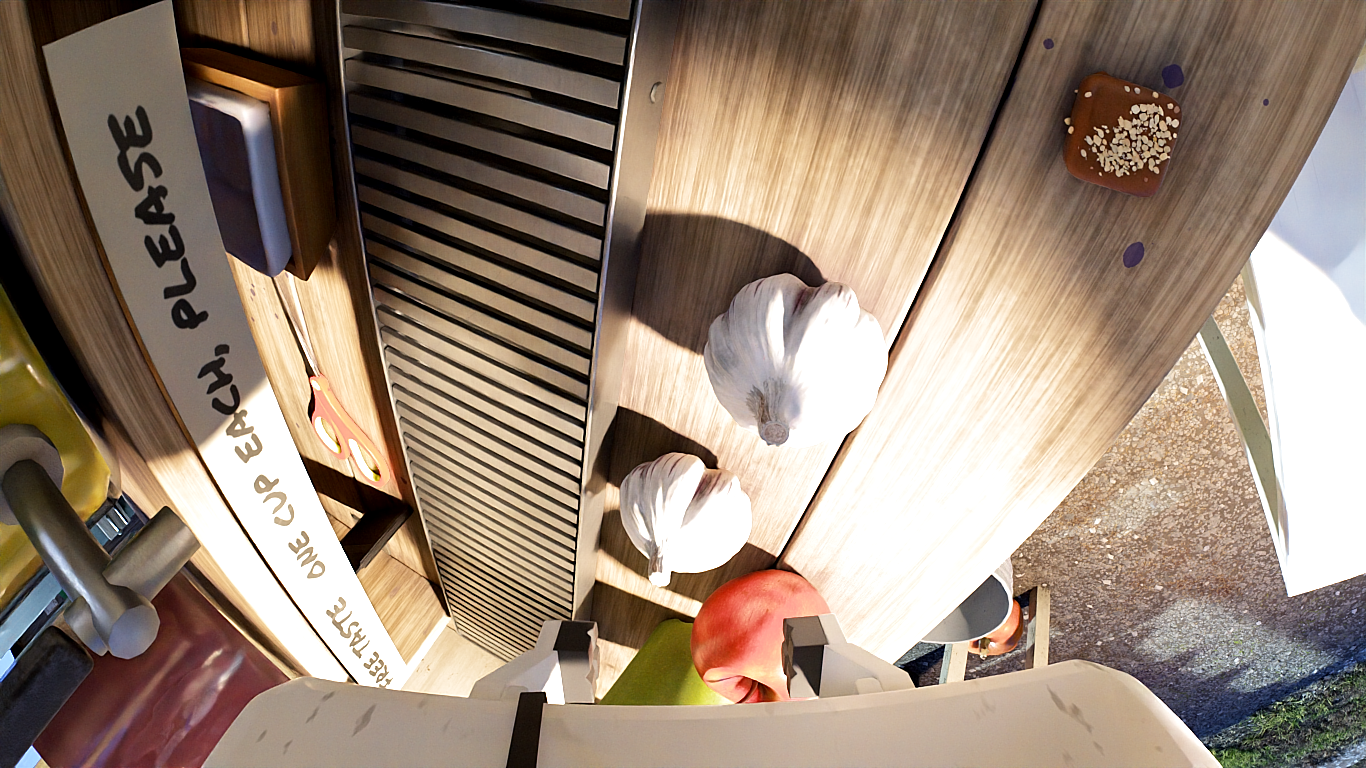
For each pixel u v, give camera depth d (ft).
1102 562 4.257
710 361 0.639
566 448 0.850
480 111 0.573
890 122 0.516
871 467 0.772
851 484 0.804
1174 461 3.483
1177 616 4.209
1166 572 4.017
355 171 0.700
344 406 1.302
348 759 0.306
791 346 0.557
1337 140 0.605
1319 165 0.646
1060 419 0.613
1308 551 1.017
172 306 0.533
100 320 0.452
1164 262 0.467
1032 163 0.479
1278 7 0.291
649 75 0.523
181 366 0.571
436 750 0.325
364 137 0.656
